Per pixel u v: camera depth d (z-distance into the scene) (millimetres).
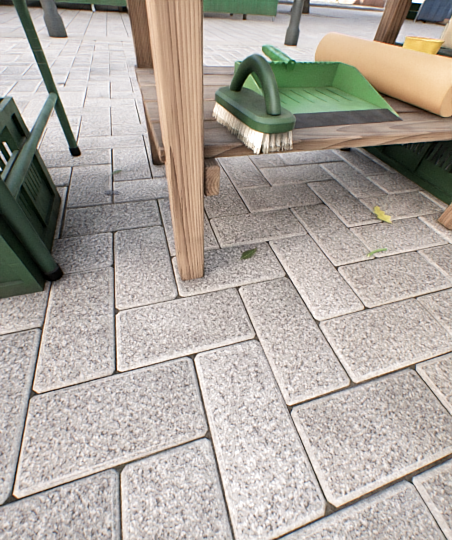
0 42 1948
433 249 598
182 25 226
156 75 263
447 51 770
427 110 499
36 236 405
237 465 304
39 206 521
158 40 229
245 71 334
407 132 416
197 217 384
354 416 347
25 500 273
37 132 504
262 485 293
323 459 313
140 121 1039
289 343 414
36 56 616
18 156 434
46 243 501
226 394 356
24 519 263
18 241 400
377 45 558
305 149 381
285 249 564
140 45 581
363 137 396
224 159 844
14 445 304
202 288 477
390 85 532
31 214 479
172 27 226
